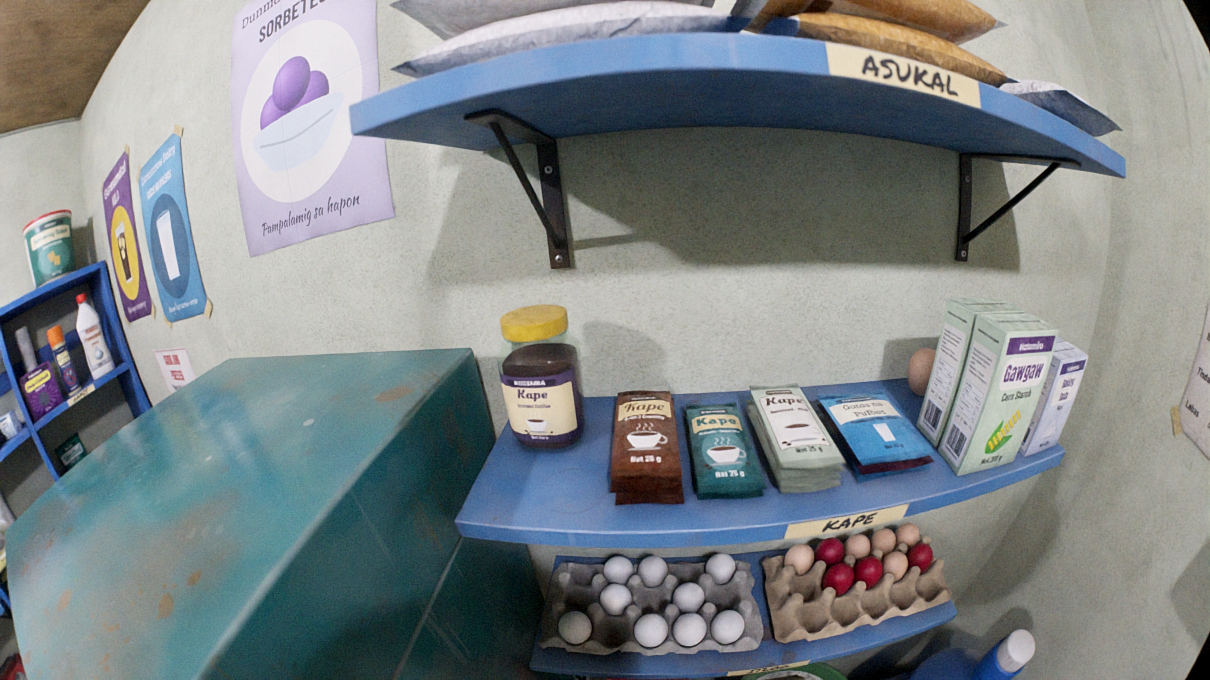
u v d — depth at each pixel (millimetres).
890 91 137
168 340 565
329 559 178
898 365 384
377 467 240
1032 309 314
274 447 245
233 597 115
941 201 303
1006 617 373
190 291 492
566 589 473
